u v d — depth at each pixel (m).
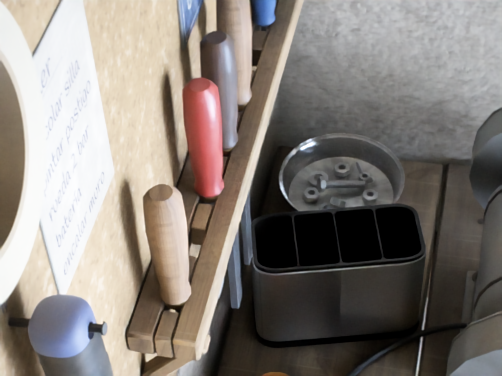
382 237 1.239
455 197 1.382
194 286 0.804
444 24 1.281
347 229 1.225
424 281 1.300
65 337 0.543
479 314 1.083
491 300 1.062
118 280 0.748
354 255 1.258
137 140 0.748
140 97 0.742
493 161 1.197
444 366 1.223
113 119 0.690
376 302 1.200
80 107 0.622
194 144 0.812
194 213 0.852
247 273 1.319
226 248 0.828
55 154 0.593
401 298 1.198
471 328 1.019
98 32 0.640
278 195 1.397
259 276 1.163
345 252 1.253
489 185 1.225
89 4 0.619
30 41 0.543
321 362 1.233
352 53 1.340
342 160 1.414
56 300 0.554
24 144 0.418
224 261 0.827
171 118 0.830
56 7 0.571
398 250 1.255
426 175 1.409
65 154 0.608
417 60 1.327
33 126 0.424
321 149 1.408
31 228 0.427
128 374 0.805
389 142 1.436
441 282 1.298
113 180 0.707
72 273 0.647
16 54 0.407
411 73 1.344
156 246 0.741
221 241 0.830
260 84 0.940
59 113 0.591
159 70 0.779
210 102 0.783
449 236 1.342
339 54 1.345
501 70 1.313
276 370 1.229
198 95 0.780
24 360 0.593
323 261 1.262
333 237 1.207
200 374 1.191
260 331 1.238
